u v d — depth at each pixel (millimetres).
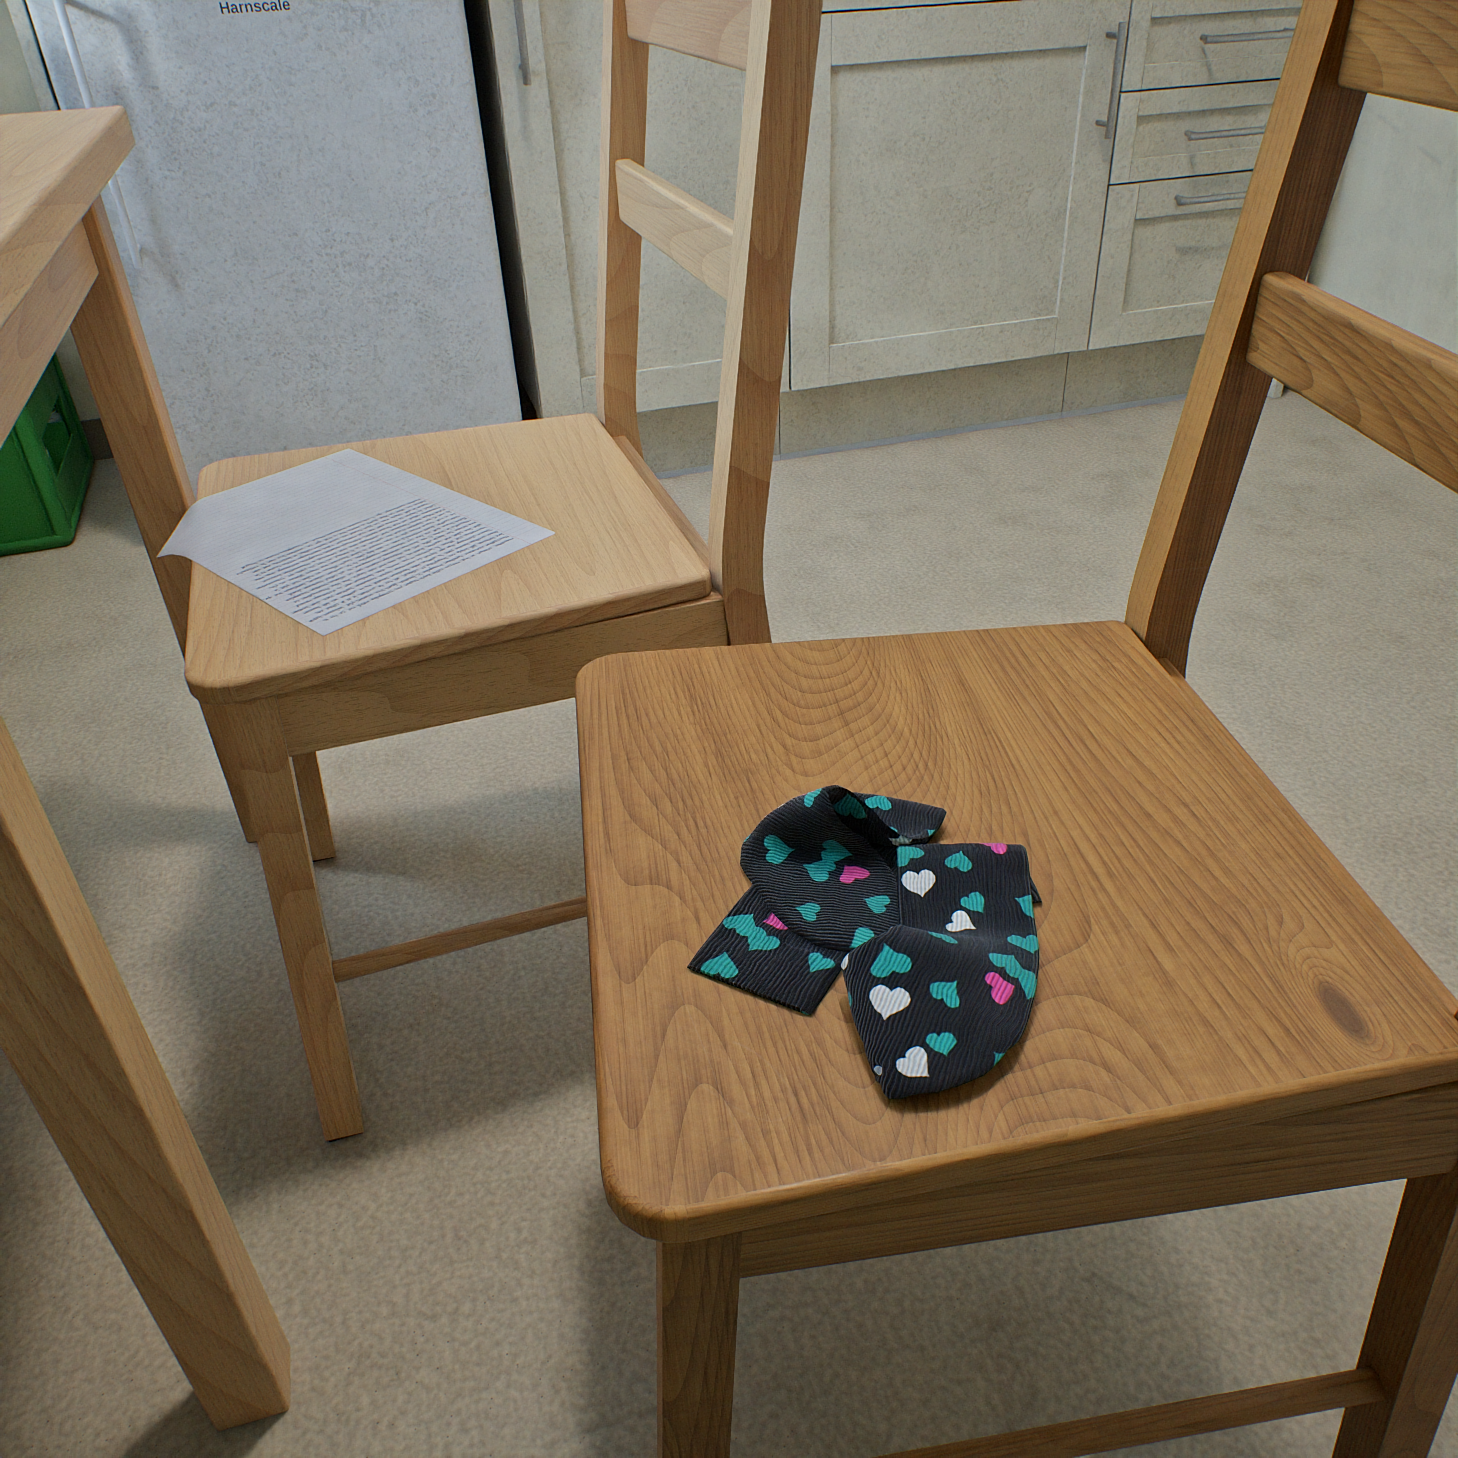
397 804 1434
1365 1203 956
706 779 679
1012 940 556
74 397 2338
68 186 774
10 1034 615
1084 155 2062
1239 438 724
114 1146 675
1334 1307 888
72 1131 661
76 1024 623
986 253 2114
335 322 1840
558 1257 944
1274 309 663
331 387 1889
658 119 1845
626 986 551
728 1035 525
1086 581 1832
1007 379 2323
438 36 1681
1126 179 2107
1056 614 1752
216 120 1658
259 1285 838
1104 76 2000
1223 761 675
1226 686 1578
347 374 1886
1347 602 1749
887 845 613
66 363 2303
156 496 1149
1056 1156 481
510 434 1141
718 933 573
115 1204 699
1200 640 1677
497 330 1916
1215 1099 489
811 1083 502
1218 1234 939
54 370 2234
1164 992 536
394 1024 1149
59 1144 663
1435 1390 656
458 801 1435
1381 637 1666
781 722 724
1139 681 747
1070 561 1888
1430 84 555
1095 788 660
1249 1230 941
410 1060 1112
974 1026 505
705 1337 519
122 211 1646
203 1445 837
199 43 1607
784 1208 463
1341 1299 893
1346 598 1759
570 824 1391
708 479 2211
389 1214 981
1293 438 2270
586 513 985
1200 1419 657
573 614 861
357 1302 919
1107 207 2125
